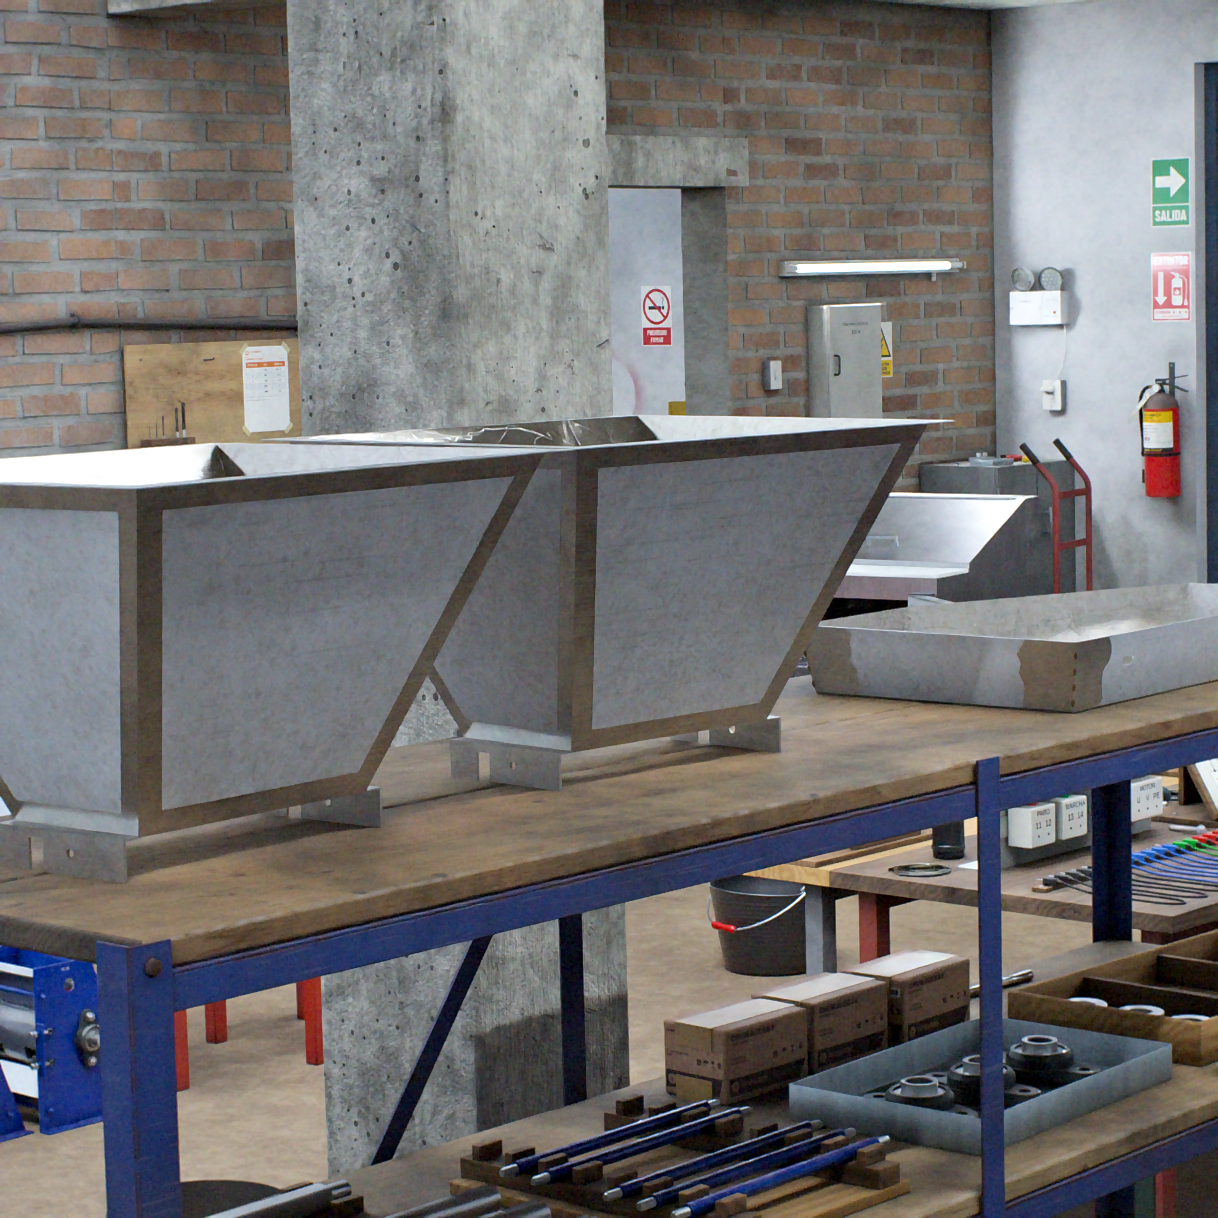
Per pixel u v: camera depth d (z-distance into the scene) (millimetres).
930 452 14037
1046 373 14199
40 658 2221
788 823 2522
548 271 3395
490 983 3382
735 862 2469
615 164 12389
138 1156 2029
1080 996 3394
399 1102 2908
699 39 12733
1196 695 3078
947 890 5364
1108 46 13823
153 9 10342
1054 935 8666
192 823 2284
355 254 3385
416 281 3327
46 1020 6874
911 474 13939
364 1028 3489
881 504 2729
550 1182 2691
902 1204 2710
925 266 13819
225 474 2608
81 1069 6951
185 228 10781
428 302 3317
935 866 5512
